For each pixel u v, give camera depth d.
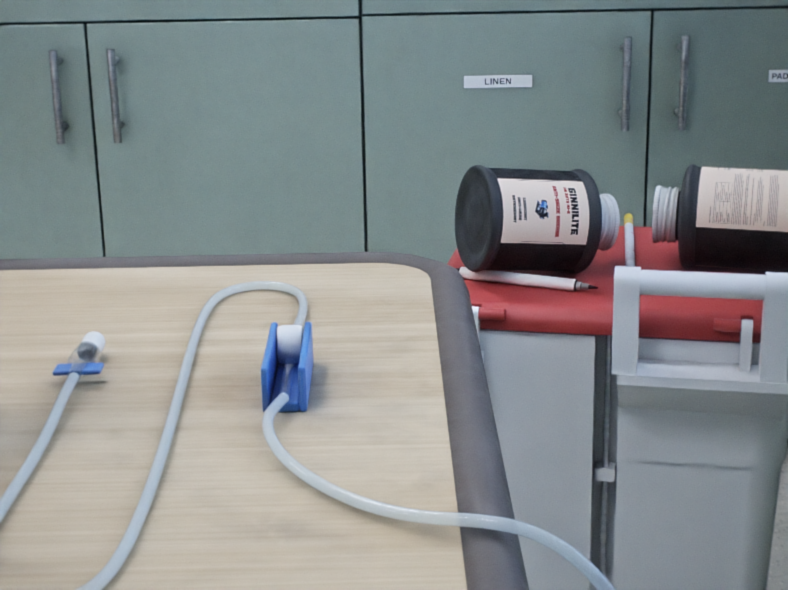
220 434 0.483
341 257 0.684
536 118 2.090
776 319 1.056
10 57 2.053
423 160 2.107
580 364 1.138
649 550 1.184
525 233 1.155
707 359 1.115
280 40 2.050
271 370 0.510
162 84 2.067
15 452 0.472
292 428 0.487
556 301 1.143
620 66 2.068
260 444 0.475
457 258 1.269
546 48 2.058
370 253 0.686
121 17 2.037
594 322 1.120
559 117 2.089
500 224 1.146
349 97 2.077
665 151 2.107
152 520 0.422
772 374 1.070
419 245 2.146
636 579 1.195
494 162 2.109
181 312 0.612
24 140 2.090
